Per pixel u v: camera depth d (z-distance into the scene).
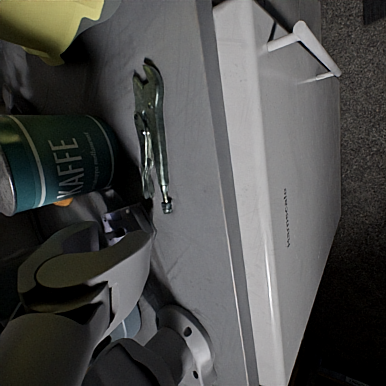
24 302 0.171
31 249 0.465
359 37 0.803
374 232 0.942
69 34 0.232
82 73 0.312
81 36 0.292
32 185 0.235
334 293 1.109
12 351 0.139
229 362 0.306
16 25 0.211
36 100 0.408
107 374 0.257
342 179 0.954
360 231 0.970
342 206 0.983
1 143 0.213
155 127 0.247
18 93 0.442
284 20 0.456
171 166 0.266
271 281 0.299
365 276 1.009
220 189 0.237
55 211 0.501
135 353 0.282
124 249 0.227
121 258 0.214
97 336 0.188
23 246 0.601
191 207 0.267
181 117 0.239
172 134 0.252
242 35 0.234
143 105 0.252
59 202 0.413
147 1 0.223
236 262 0.265
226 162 0.243
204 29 0.208
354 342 1.121
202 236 0.270
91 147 0.278
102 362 0.263
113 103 0.293
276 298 0.308
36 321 0.157
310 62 0.445
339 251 1.042
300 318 0.411
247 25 0.230
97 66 0.291
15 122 0.233
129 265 0.224
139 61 0.250
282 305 0.325
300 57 0.384
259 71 0.247
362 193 0.928
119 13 0.247
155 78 0.230
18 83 0.430
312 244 0.487
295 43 0.358
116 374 0.259
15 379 0.127
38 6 0.197
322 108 0.559
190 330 0.321
